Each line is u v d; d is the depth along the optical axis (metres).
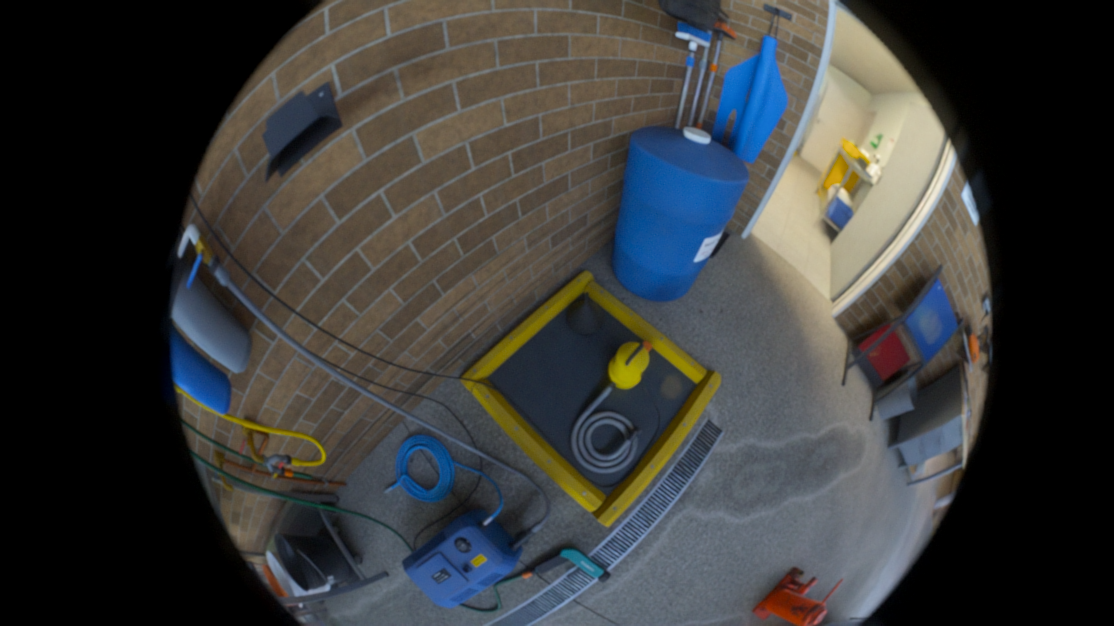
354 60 0.139
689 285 1.228
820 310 1.325
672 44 0.602
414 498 0.801
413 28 0.168
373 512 0.720
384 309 0.612
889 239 0.701
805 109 0.650
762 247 1.571
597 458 0.926
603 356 1.152
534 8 0.274
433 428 0.745
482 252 0.806
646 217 0.905
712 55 0.775
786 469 0.865
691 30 0.470
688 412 0.993
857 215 1.212
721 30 0.503
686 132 0.702
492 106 0.465
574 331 1.208
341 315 0.490
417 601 0.504
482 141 0.526
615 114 0.776
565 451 0.953
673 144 0.718
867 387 1.026
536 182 0.774
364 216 0.412
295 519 0.387
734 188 0.689
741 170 0.709
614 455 0.911
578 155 0.819
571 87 0.565
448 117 0.409
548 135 0.661
